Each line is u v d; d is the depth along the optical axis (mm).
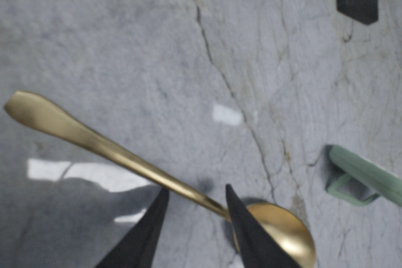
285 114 214
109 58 152
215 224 173
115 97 151
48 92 135
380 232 257
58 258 130
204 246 167
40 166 130
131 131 153
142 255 78
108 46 152
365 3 267
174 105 168
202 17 186
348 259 231
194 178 169
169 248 156
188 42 178
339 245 228
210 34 187
